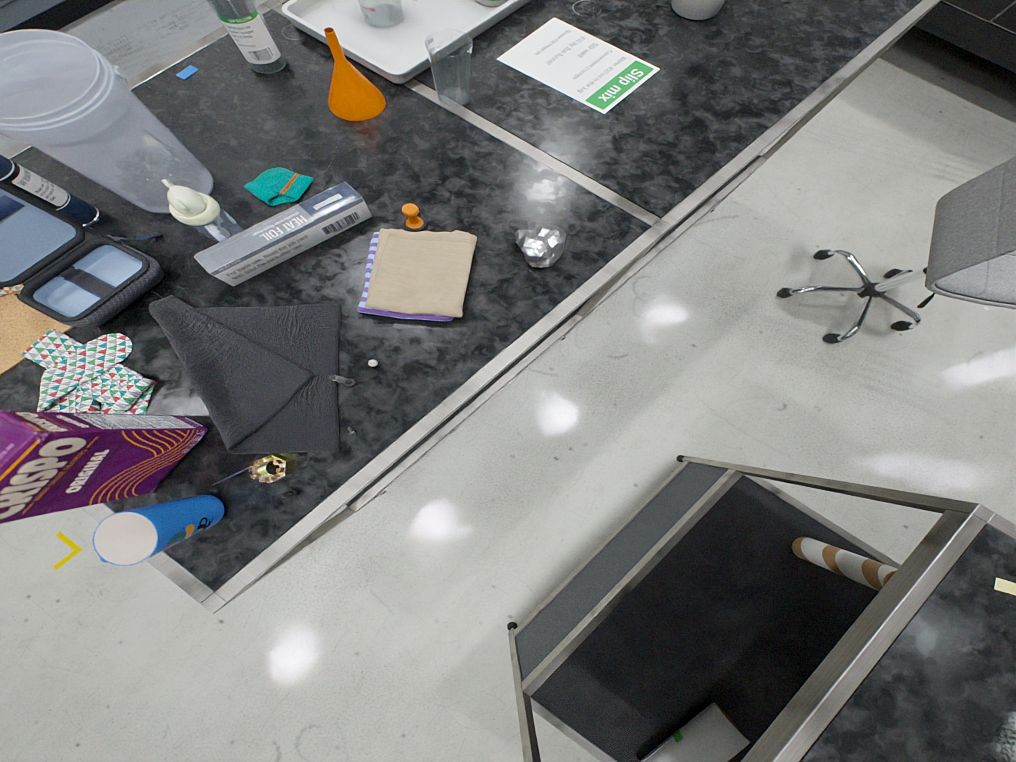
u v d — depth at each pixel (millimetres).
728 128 668
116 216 607
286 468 512
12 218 491
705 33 715
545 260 578
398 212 619
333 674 1180
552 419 1367
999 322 1484
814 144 1651
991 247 890
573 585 1145
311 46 689
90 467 403
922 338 1463
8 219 489
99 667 1172
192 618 1206
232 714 1152
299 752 1134
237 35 606
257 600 1221
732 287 1494
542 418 1367
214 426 538
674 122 669
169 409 542
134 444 432
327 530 813
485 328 578
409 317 566
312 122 654
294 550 678
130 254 552
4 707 1144
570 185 636
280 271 592
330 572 1243
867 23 728
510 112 666
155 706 1152
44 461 348
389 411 548
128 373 548
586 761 1144
